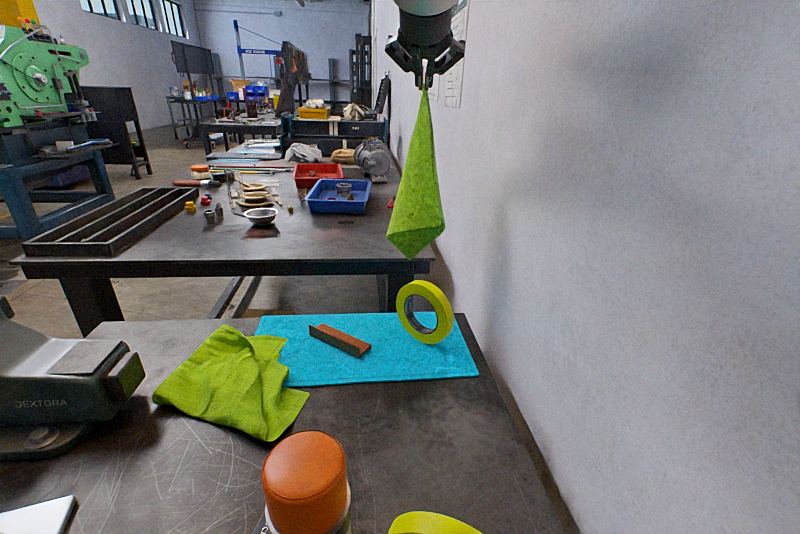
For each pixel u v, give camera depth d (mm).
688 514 322
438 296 663
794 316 241
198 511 433
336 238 1212
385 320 791
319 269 1097
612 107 412
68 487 453
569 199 499
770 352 255
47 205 4224
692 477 318
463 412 579
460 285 1061
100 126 5067
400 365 665
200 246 1117
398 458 504
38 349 519
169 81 11860
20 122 2639
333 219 1381
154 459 490
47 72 2857
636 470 383
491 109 791
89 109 3176
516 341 679
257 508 438
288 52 5051
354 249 1137
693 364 315
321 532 274
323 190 1722
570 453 505
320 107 2363
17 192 2620
